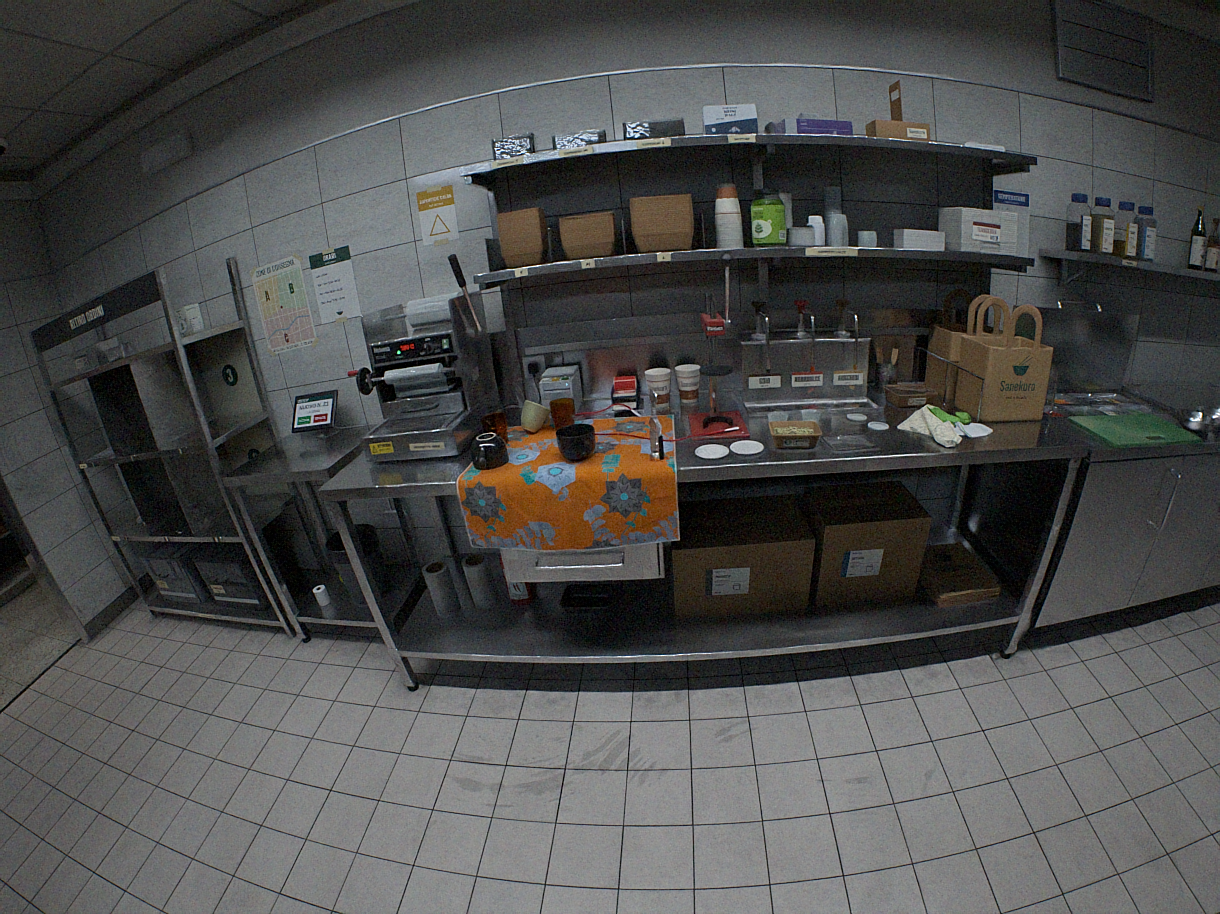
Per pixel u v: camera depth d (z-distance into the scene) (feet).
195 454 6.464
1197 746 3.192
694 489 6.963
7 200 4.685
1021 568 5.201
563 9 4.458
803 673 5.685
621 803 4.405
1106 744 3.690
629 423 5.430
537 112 5.027
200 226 5.631
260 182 5.383
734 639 5.422
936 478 6.636
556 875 3.728
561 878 3.700
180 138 4.906
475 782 4.693
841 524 5.259
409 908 3.371
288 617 6.600
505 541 4.639
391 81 4.858
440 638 5.827
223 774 4.504
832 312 5.728
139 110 4.659
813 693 5.379
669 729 5.205
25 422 5.586
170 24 3.562
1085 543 4.360
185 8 3.417
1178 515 4.112
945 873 3.146
